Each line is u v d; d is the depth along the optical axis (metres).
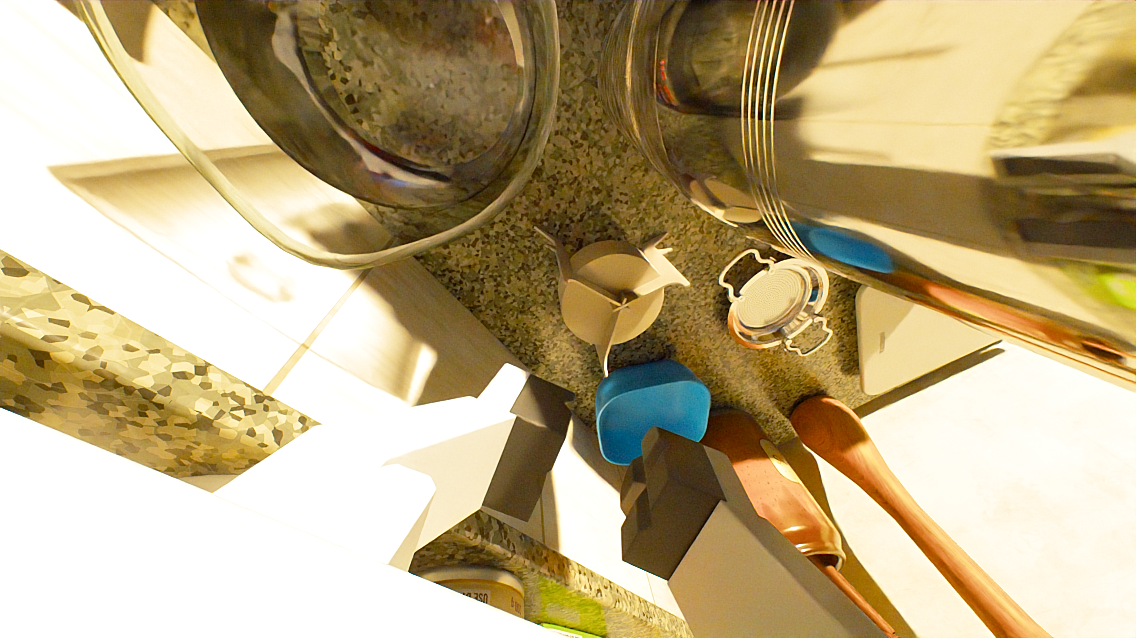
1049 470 0.313
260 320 0.118
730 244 0.265
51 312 0.072
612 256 0.200
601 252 0.205
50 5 0.113
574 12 0.177
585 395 0.330
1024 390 0.357
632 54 0.101
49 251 0.083
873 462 0.324
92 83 0.112
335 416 0.123
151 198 0.109
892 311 0.308
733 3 0.055
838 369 0.369
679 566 0.054
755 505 0.281
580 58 0.188
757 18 0.051
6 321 0.067
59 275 0.082
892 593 0.313
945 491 0.338
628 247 0.214
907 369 0.358
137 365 0.080
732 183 0.071
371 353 0.154
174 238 0.108
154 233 0.104
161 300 0.097
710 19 0.060
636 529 0.055
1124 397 0.318
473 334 0.245
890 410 0.407
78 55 0.113
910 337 0.331
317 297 0.144
